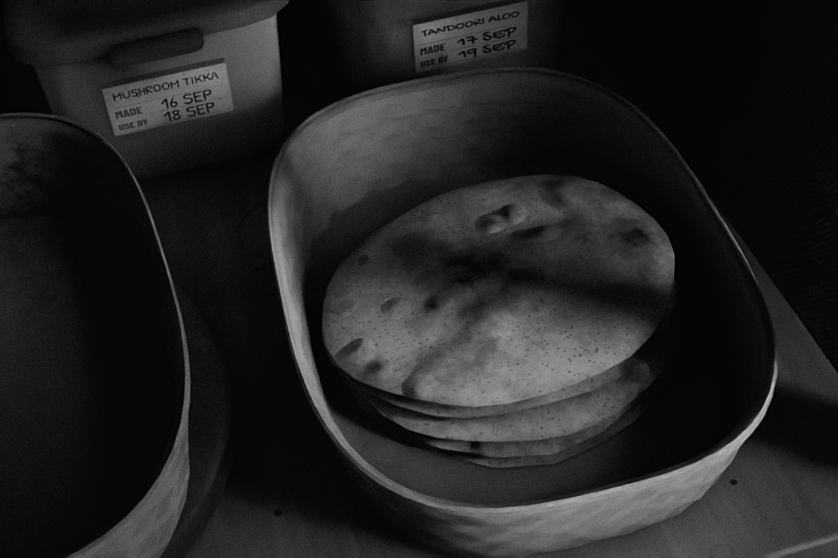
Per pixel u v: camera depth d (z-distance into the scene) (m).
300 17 0.845
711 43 1.078
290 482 0.550
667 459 0.539
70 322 0.573
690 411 0.559
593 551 0.511
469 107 0.680
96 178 0.595
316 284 0.639
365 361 0.559
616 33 1.043
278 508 0.539
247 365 0.605
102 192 0.600
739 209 0.774
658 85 1.095
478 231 0.615
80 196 0.617
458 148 0.693
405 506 0.481
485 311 0.562
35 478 0.504
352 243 0.660
